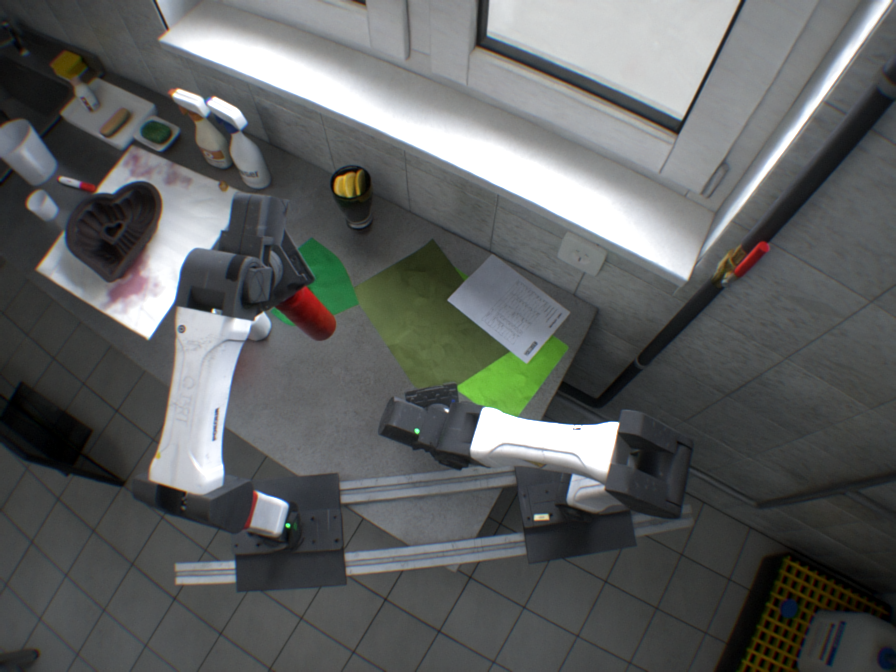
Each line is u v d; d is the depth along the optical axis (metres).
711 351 1.080
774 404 1.107
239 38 1.093
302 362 1.121
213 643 1.688
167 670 1.643
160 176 1.290
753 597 1.711
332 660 1.685
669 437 0.607
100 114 1.369
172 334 1.138
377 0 0.904
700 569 1.804
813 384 0.971
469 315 1.162
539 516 0.963
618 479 0.569
